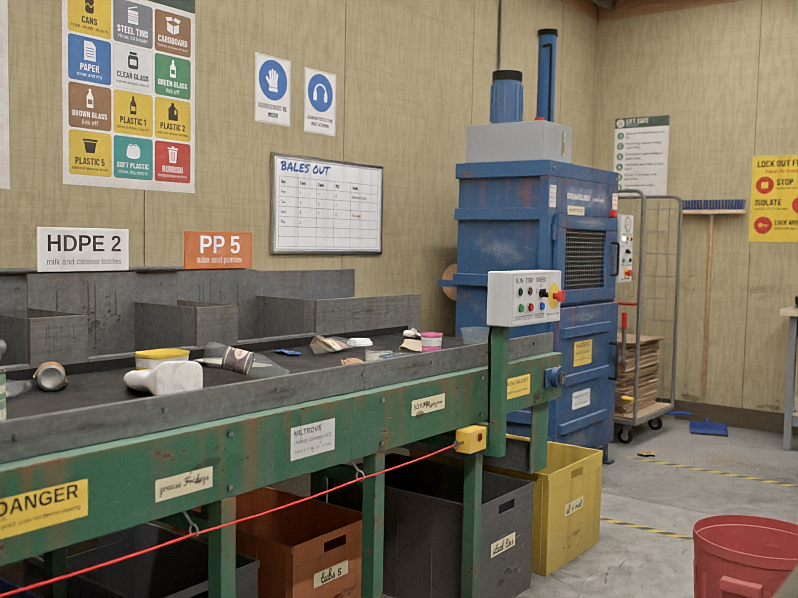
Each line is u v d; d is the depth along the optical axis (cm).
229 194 370.6
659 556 352.8
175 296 350.0
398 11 458.5
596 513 364.3
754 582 223.2
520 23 564.0
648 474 478.9
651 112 638.1
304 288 411.5
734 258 607.0
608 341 485.1
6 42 287.6
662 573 334.5
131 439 171.9
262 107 383.0
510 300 262.1
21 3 291.1
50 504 155.4
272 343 291.3
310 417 210.6
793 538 248.5
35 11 295.3
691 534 380.5
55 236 258.0
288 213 398.5
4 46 287.1
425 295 494.4
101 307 272.7
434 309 502.6
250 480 195.4
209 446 185.0
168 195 344.7
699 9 613.8
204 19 354.2
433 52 486.6
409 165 474.5
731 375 611.8
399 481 352.9
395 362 244.4
